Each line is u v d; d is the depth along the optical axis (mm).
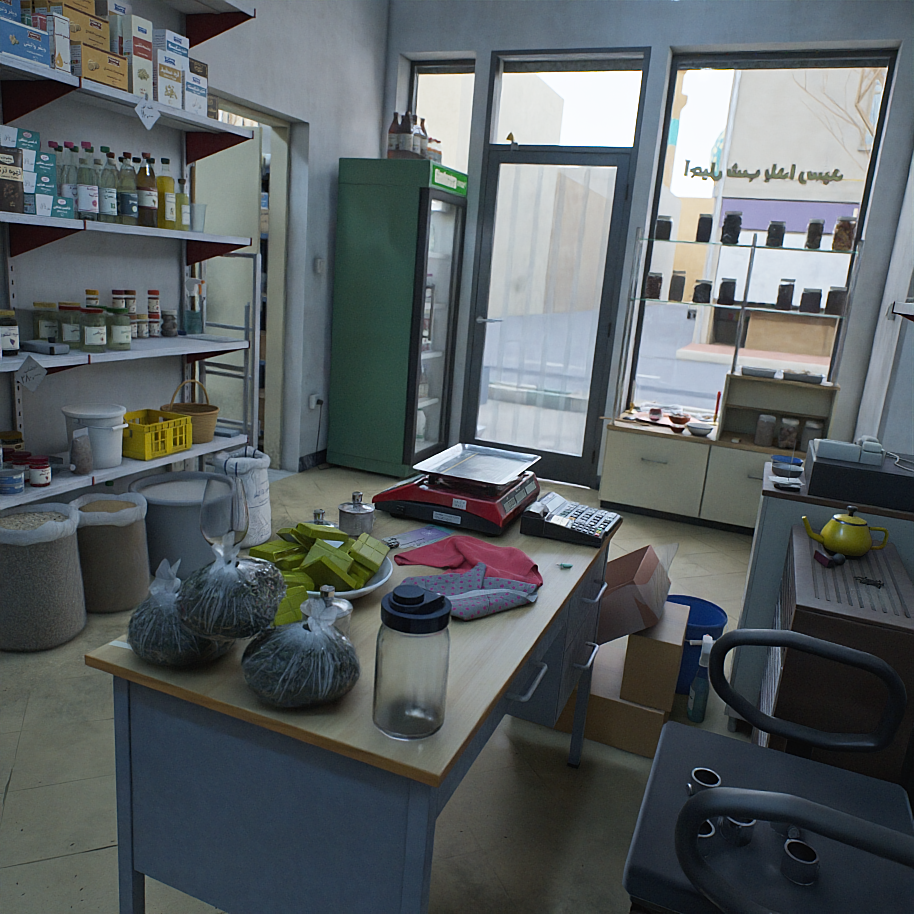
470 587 1452
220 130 3406
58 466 2833
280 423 4857
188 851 1191
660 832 1270
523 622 1372
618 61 4782
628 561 2505
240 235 4646
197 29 3397
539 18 4658
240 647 1204
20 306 2916
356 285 4754
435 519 1830
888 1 3981
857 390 4374
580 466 5089
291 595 1286
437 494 1811
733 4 4251
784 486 2220
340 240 4739
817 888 1177
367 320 4771
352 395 4913
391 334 4725
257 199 4563
